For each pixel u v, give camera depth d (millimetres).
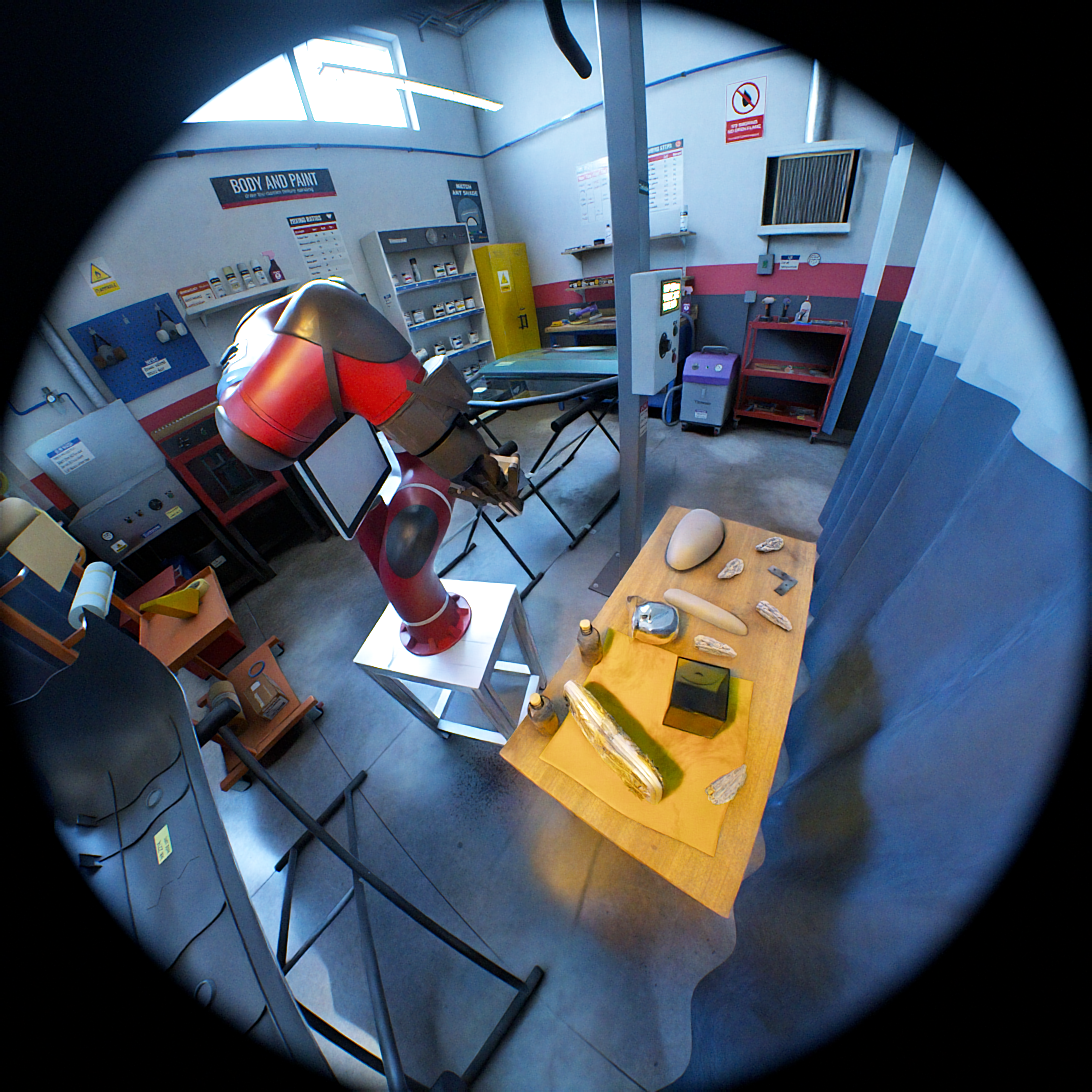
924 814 314
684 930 719
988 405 421
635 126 565
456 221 2843
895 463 761
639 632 535
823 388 2476
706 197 2100
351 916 824
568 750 461
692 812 376
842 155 1425
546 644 1498
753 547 695
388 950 756
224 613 1065
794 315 2285
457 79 2192
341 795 1087
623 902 795
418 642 819
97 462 1482
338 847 671
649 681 519
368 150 2009
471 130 2525
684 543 666
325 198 1960
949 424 504
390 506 629
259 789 1146
